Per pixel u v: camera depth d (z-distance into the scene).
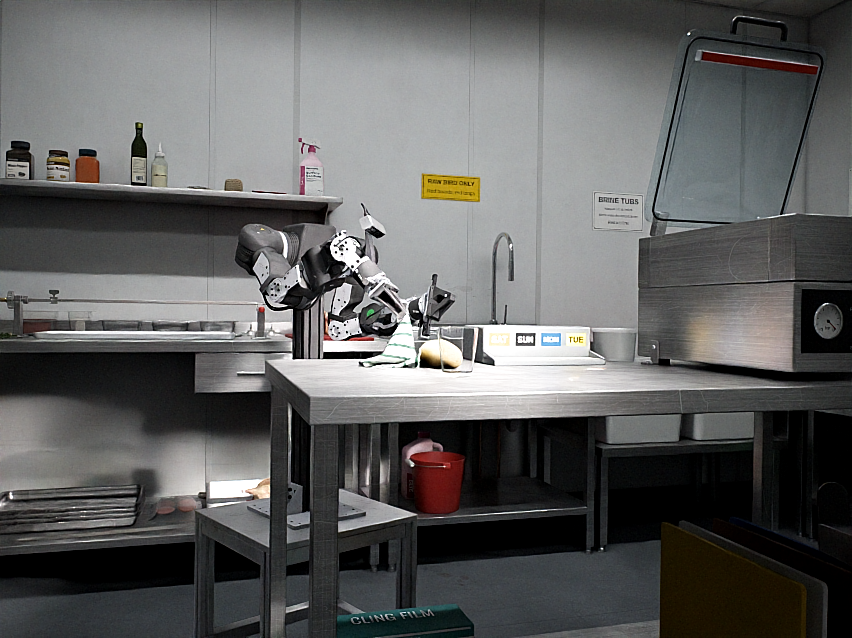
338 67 3.444
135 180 3.075
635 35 3.886
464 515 2.977
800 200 4.198
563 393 1.102
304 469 1.954
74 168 3.131
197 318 3.278
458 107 3.613
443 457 3.180
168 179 3.237
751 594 1.524
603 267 3.847
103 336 2.687
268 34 3.352
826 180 4.067
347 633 1.586
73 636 2.286
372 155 3.494
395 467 2.890
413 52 3.546
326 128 3.431
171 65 3.236
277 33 3.364
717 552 1.626
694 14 3.987
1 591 2.639
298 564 2.960
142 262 3.211
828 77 4.062
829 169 4.049
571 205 3.791
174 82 3.240
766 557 1.560
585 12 3.802
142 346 2.603
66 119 3.120
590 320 3.829
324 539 1.035
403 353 1.522
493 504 3.153
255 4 3.335
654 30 3.918
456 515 2.975
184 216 3.258
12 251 3.067
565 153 3.779
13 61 3.061
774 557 1.666
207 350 2.665
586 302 3.821
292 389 1.179
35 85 3.085
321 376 1.294
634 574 2.897
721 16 4.036
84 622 2.389
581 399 1.110
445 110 3.594
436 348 1.490
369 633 1.588
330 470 1.036
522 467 3.729
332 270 1.618
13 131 3.064
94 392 3.162
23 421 3.086
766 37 4.121
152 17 3.212
